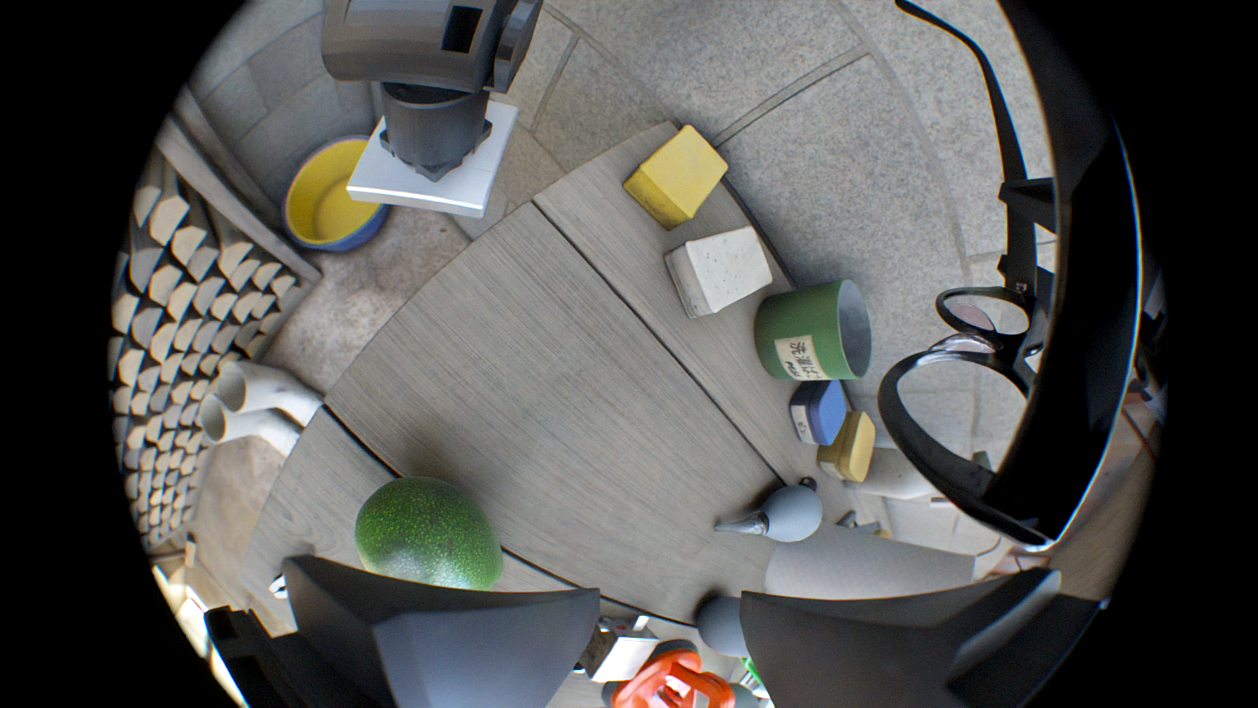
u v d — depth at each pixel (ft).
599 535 0.650
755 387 0.947
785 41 0.463
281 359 1.711
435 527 0.296
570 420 0.639
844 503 1.343
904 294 0.797
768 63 0.541
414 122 0.313
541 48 0.797
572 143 1.169
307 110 1.041
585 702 0.561
